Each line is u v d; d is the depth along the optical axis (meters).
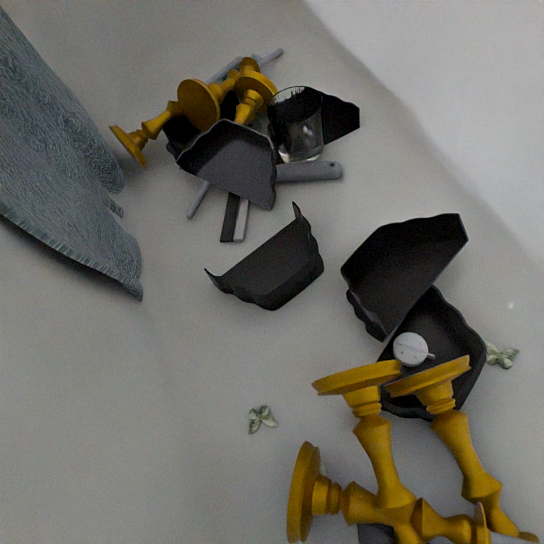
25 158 0.419
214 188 0.678
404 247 0.530
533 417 0.417
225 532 0.413
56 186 0.455
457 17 0.493
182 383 0.502
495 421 0.423
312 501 0.367
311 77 0.767
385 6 0.615
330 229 0.588
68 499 0.281
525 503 0.383
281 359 0.505
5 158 0.385
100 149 0.589
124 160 0.744
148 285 0.579
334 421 0.456
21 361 0.302
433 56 0.555
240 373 0.505
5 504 0.235
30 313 0.339
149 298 0.563
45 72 0.524
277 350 0.512
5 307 0.314
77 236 0.449
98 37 0.852
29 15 0.681
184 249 0.623
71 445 0.309
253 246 0.601
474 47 0.485
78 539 0.272
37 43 0.668
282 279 0.557
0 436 0.254
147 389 0.451
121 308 0.494
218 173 0.643
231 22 0.901
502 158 0.500
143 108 0.827
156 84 0.859
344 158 0.650
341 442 0.443
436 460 0.416
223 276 0.580
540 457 0.399
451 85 0.542
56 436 0.299
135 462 0.371
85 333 0.401
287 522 0.348
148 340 0.507
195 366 0.518
